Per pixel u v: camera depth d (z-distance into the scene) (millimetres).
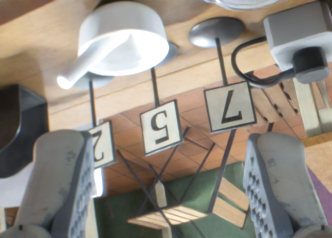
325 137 1845
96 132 745
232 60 768
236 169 4357
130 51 687
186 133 3624
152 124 732
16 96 740
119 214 4488
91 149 138
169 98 3102
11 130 729
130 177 4188
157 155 3880
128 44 685
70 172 124
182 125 3490
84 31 613
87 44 605
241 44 777
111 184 4246
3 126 734
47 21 633
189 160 4111
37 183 120
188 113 3343
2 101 744
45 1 567
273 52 726
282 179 131
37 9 571
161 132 724
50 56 704
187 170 4311
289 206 124
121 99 865
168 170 4220
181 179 4438
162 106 731
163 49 654
